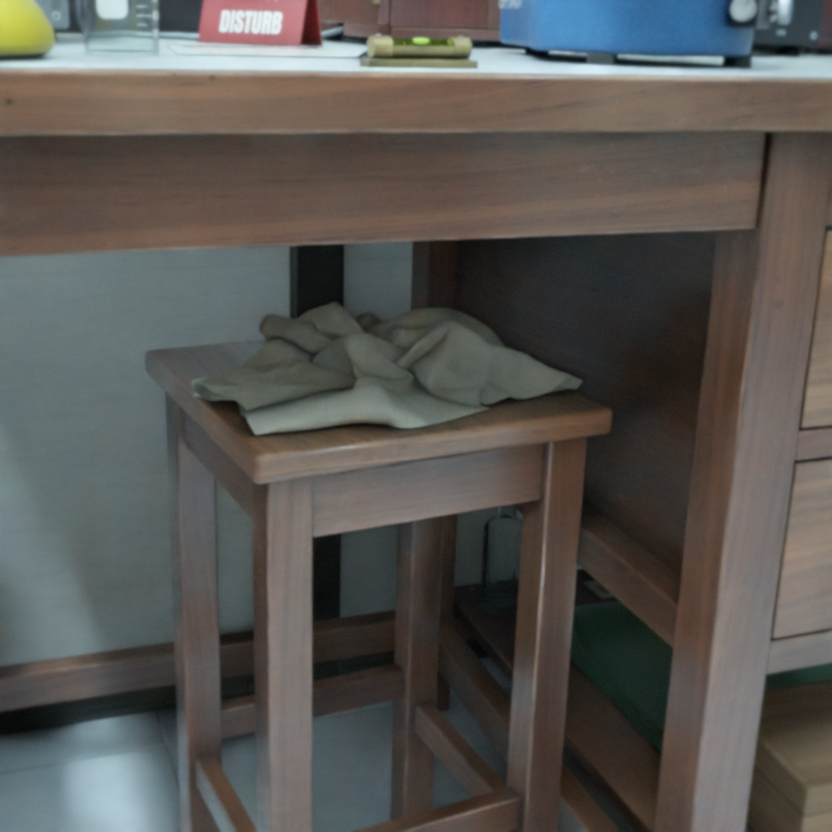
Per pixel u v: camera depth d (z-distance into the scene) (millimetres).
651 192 823
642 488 1119
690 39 875
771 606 965
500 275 1374
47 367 1501
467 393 1016
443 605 1632
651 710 1385
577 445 1048
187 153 709
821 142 850
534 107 742
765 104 797
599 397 1181
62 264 1470
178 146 706
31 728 1612
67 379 1514
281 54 863
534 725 1121
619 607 1575
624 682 1441
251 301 1566
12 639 1592
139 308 1519
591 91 752
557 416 1014
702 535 959
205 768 1249
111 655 1519
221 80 673
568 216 807
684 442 1046
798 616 982
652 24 869
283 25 1110
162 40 1183
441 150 762
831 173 861
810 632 997
